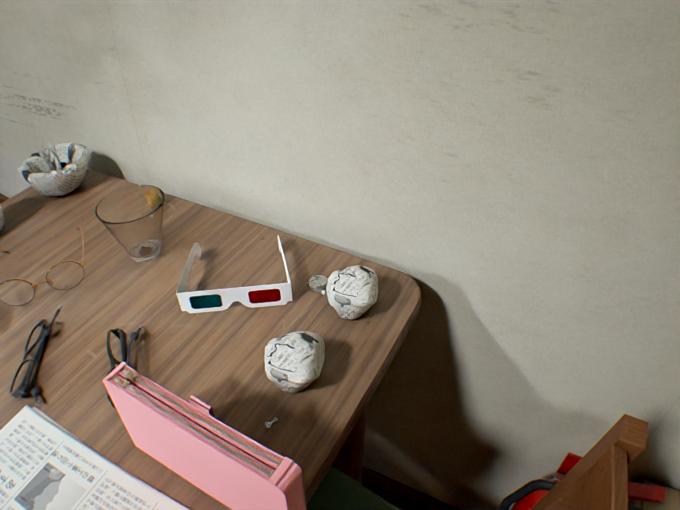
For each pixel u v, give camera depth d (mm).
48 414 489
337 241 739
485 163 551
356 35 536
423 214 635
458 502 1022
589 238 539
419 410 887
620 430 382
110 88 791
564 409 710
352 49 549
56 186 794
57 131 950
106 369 539
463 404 817
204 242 723
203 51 652
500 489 916
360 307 566
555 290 601
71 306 619
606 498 356
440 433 899
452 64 504
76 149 847
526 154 521
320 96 606
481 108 516
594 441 717
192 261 656
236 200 797
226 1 588
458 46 489
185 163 806
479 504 986
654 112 429
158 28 665
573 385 674
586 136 477
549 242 568
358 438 789
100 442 466
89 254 705
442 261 664
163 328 590
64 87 854
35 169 817
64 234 745
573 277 578
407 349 804
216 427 360
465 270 653
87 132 897
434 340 760
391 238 684
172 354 558
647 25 390
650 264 517
